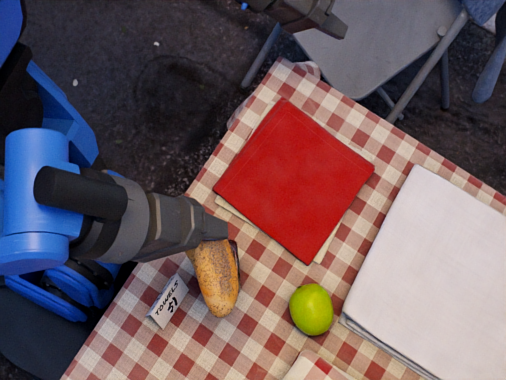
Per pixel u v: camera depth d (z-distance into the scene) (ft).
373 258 3.703
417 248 3.757
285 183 3.927
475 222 3.817
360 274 3.676
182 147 6.726
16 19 2.691
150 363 3.608
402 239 3.759
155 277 3.763
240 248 3.823
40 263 2.356
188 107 6.874
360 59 5.331
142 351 3.628
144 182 6.601
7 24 2.643
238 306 3.715
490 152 6.743
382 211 3.904
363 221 3.883
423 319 3.645
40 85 3.369
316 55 5.339
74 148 3.616
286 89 4.159
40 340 5.520
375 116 4.104
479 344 3.593
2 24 2.610
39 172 2.250
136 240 2.604
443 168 3.996
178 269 3.780
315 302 3.496
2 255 2.294
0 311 5.595
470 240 3.789
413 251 3.749
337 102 4.133
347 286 3.757
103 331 3.661
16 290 5.267
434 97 6.941
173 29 7.180
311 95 4.147
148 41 7.127
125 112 6.850
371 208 3.909
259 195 3.902
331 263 3.799
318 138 4.023
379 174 3.979
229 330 3.671
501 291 3.687
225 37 7.152
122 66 7.025
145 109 6.863
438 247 3.772
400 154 4.023
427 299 3.682
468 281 3.716
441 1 5.525
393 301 3.660
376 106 6.899
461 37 7.187
